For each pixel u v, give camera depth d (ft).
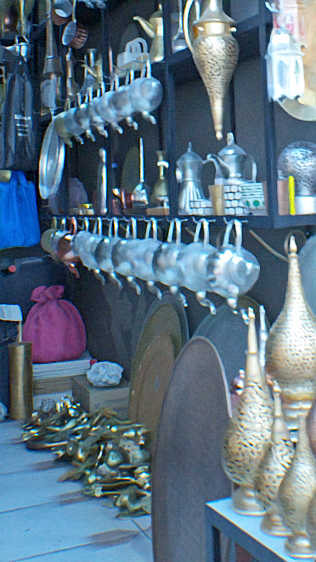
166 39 8.799
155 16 9.518
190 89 10.195
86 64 13.141
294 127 7.863
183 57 8.385
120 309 12.612
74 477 9.640
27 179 15.307
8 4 13.872
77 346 13.476
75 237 11.091
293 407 6.333
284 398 6.378
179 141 10.506
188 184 9.009
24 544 7.927
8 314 13.065
